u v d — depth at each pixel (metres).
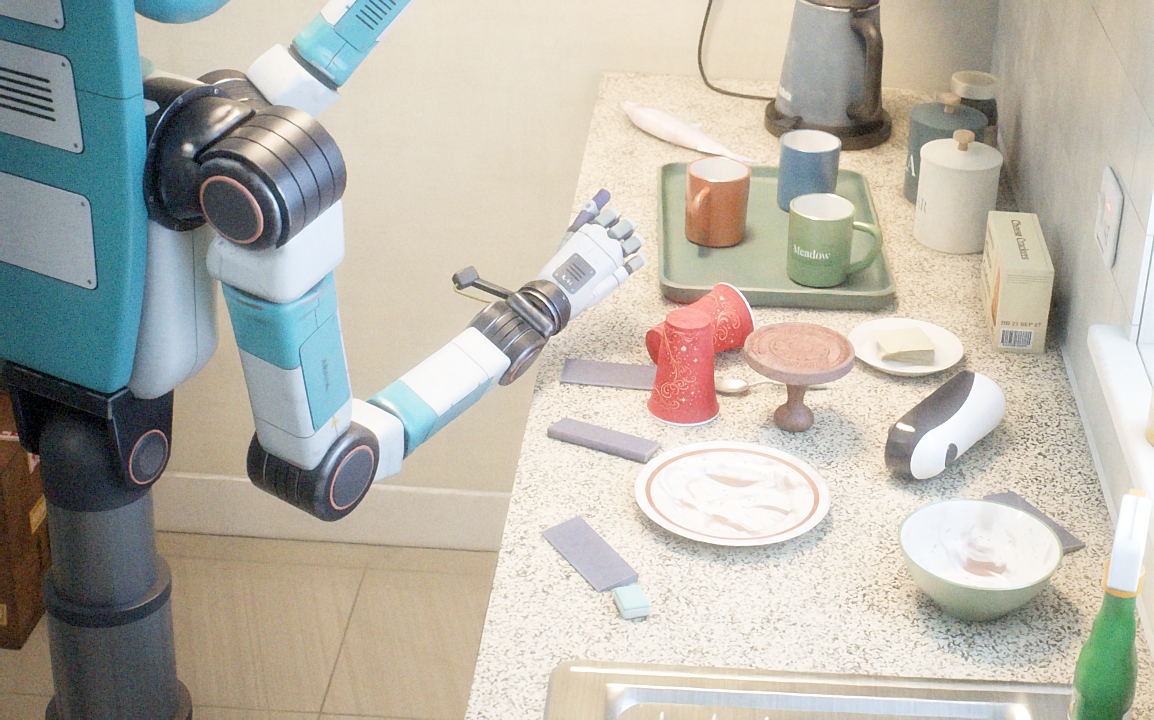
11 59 1.610
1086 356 2.240
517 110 3.173
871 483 2.057
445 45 3.125
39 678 3.050
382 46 3.122
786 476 2.030
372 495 3.434
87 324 1.697
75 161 1.631
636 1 3.107
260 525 3.451
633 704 1.695
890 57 3.159
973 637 1.820
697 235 2.504
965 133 2.588
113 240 1.649
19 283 1.715
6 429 3.095
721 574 1.881
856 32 2.868
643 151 2.843
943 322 2.417
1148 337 2.022
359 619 3.274
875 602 1.859
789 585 1.873
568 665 1.724
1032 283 2.321
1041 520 1.898
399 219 3.242
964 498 1.923
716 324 2.248
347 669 3.148
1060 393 2.273
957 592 1.794
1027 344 2.354
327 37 2.065
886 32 3.141
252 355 1.751
